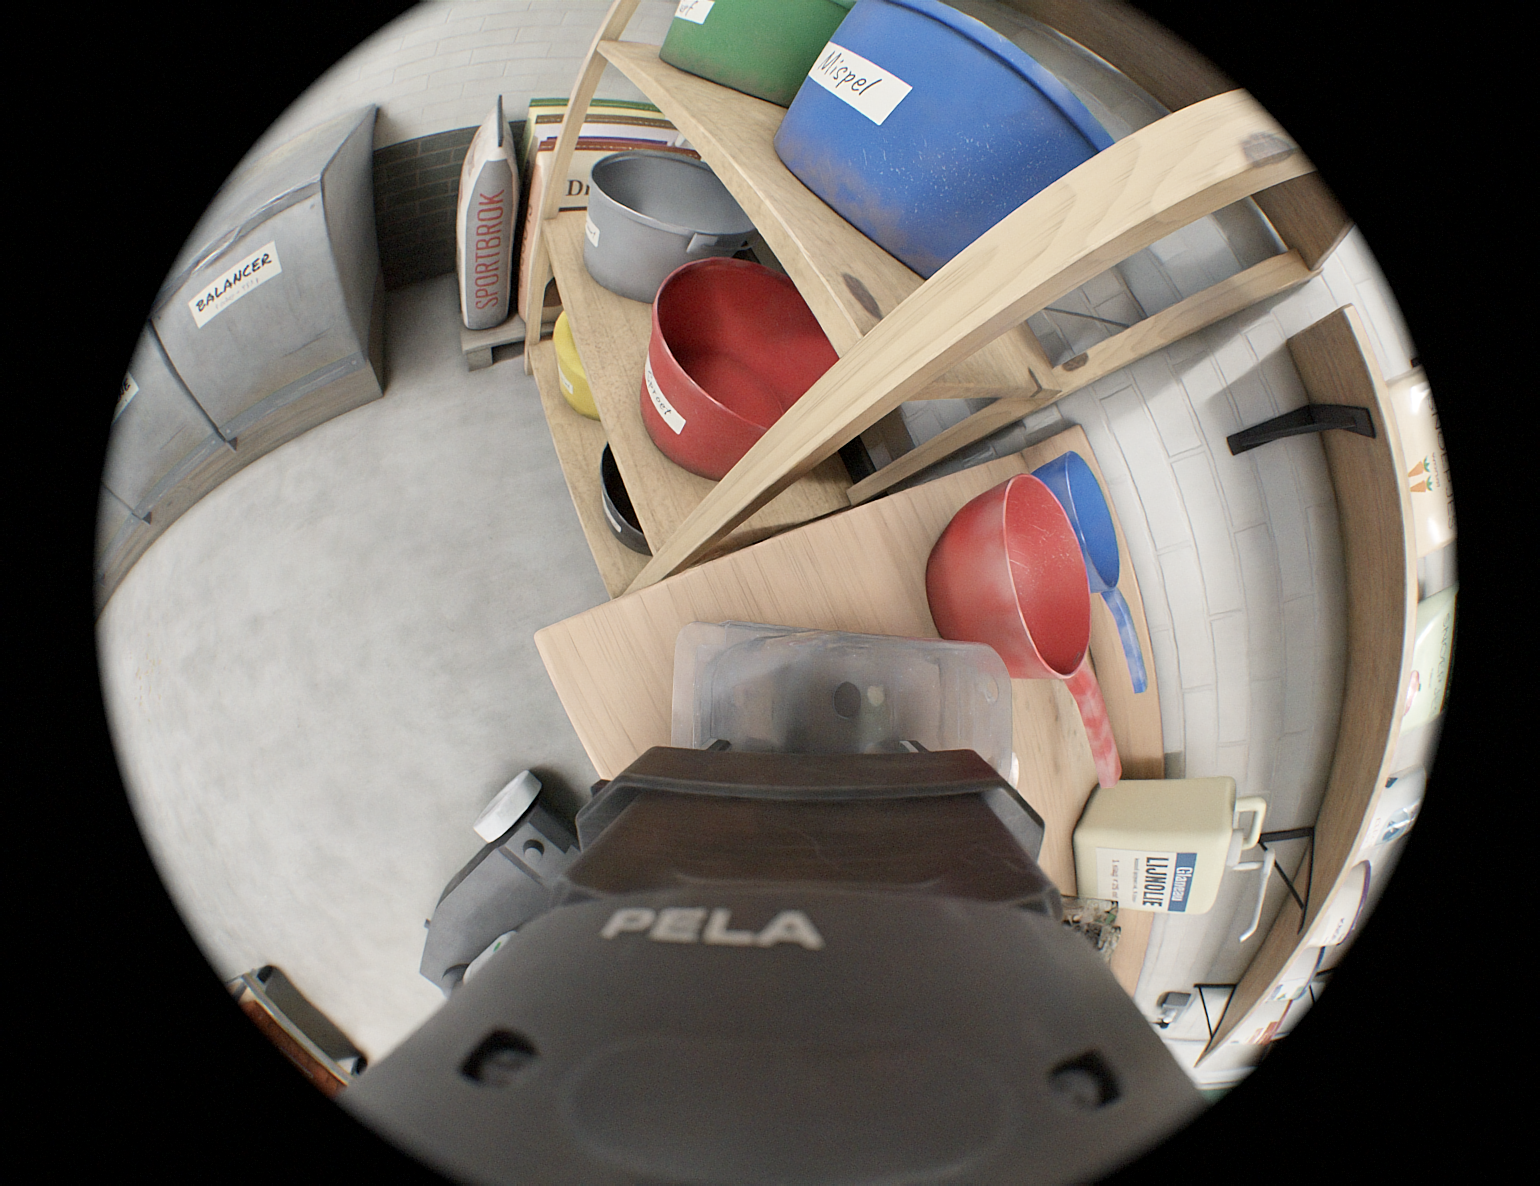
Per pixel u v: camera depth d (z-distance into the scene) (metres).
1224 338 0.227
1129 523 0.430
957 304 0.149
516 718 0.875
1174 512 0.371
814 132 0.186
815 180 0.218
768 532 0.665
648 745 0.205
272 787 0.424
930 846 0.061
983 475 0.434
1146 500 0.400
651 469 0.587
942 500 0.378
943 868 0.054
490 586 0.908
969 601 0.271
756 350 0.677
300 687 0.562
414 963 0.497
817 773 0.093
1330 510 0.165
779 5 0.122
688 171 0.555
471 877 0.591
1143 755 0.463
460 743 0.786
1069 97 0.071
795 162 0.216
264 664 0.497
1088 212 0.084
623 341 0.604
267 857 0.322
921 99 0.124
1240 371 0.228
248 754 0.394
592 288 0.592
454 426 0.910
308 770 0.520
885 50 0.100
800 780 0.089
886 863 0.057
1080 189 0.080
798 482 0.718
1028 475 0.290
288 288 0.251
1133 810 0.365
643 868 0.055
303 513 0.628
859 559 0.306
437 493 0.866
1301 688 0.229
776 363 0.686
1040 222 0.101
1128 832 0.340
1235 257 0.154
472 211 0.499
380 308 0.715
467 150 0.500
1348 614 0.150
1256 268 0.124
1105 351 0.337
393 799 0.649
